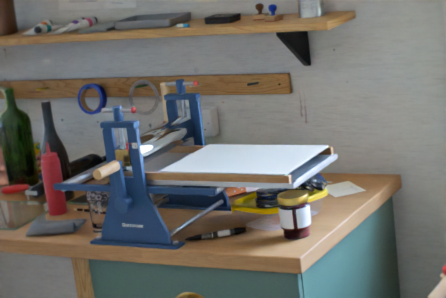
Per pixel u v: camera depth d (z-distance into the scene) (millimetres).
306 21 2997
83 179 2966
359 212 2881
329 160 2761
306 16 3062
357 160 3229
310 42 3200
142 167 2744
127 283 2860
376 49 3111
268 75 3269
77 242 2888
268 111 3323
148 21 3240
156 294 2825
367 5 3089
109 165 2695
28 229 3003
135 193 2768
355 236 2912
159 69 3463
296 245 2663
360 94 3170
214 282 2731
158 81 3453
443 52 3021
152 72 3478
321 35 3178
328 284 2765
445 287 2448
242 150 2858
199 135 2997
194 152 2898
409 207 3190
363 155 3215
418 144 3127
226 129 3407
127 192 2779
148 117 3530
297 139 3302
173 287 2793
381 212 3073
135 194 2769
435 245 3183
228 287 2715
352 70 3162
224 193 3013
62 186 2888
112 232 2834
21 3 3649
